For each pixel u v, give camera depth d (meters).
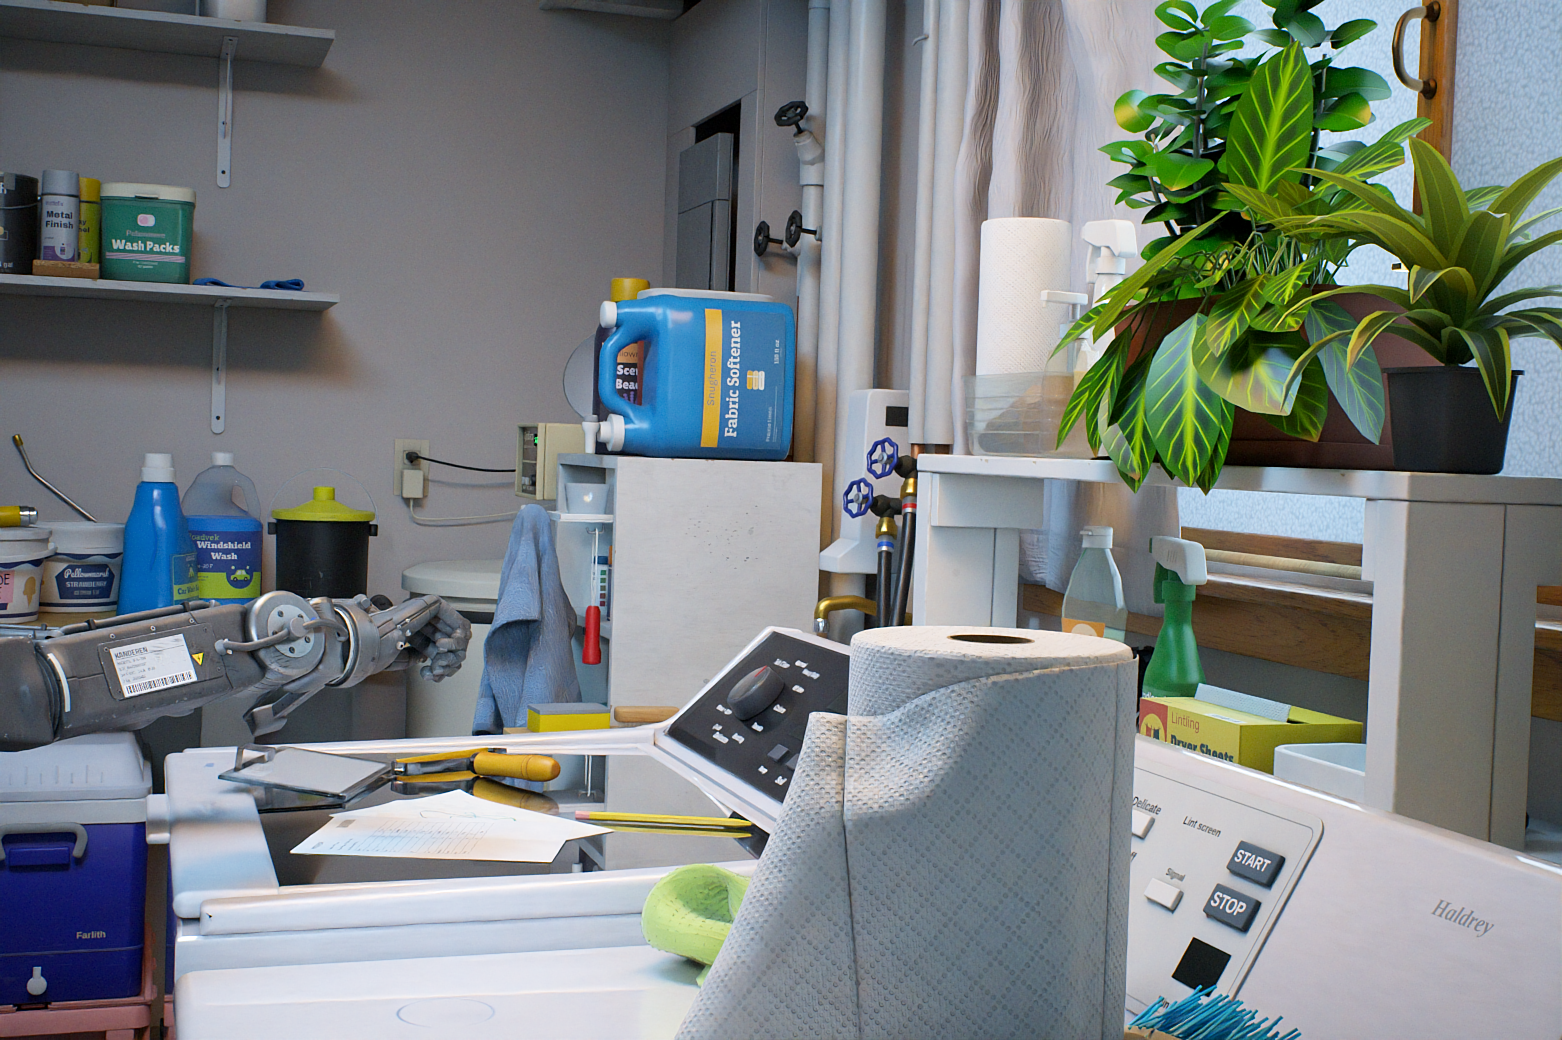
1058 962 0.863
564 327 3.892
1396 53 1.833
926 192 2.761
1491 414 1.409
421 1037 1.154
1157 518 2.147
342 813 1.643
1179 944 1.145
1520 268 1.743
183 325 3.644
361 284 3.752
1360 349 1.352
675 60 3.890
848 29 3.098
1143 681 1.904
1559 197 1.697
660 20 3.927
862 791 0.869
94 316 3.590
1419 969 0.969
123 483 3.622
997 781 0.860
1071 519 2.327
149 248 3.383
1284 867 1.102
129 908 3.169
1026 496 2.236
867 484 2.729
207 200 3.647
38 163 3.544
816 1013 0.846
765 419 2.878
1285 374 1.460
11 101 3.523
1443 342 1.412
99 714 1.252
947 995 0.849
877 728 0.896
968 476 2.210
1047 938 0.861
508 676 2.813
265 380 3.700
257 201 3.678
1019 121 2.405
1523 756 1.422
